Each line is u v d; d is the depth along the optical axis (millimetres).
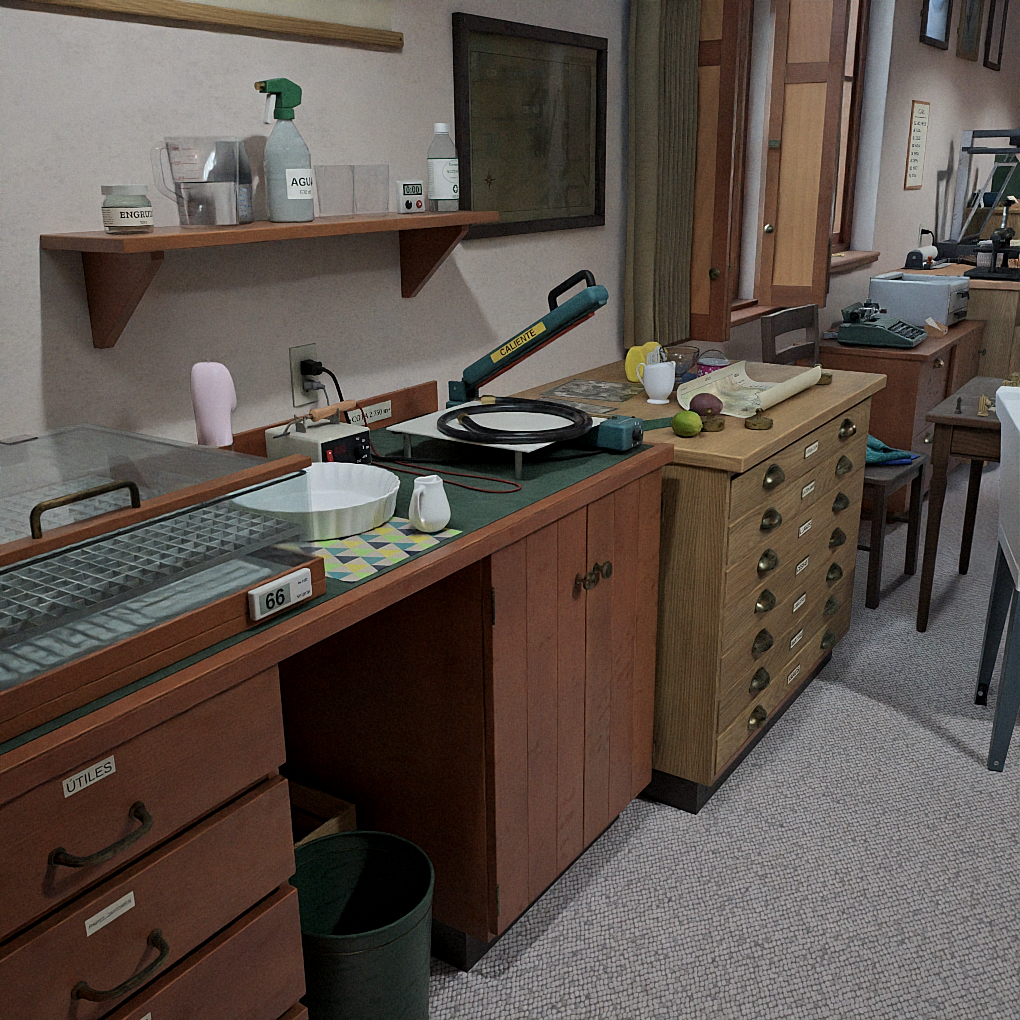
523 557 1797
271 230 1742
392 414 2369
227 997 1368
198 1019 1330
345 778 2061
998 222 6427
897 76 5092
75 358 1708
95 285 1687
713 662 2333
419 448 2169
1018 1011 1910
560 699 1992
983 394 3170
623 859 2337
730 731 2464
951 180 6311
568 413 2117
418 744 1921
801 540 2672
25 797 1071
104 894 1177
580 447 2164
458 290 2514
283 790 1392
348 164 2144
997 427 3117
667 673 2408
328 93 2067
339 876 1904
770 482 2368
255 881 1376
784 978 1993
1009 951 2055
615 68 2937
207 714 1258
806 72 3886
